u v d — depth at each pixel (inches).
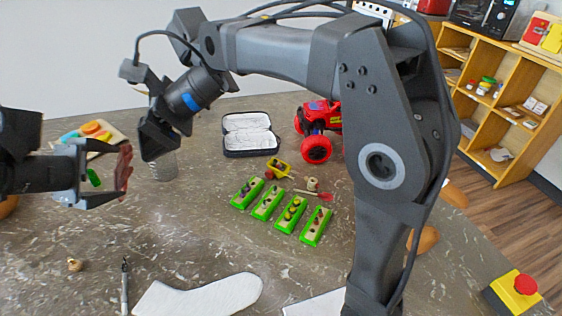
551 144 66.35
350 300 12.34
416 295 19.19
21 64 29.45
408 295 19.18
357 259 10.64
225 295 18.36
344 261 21.24
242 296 18.37
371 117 6.94
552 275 50.62
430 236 20.27
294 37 8.58
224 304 17.86
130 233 21.99
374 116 6.86
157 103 15.01
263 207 24.08
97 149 18.21
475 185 72.15
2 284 17.40
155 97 15.66
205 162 29.63
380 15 94.86
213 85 15.07
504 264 21.31
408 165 6.67
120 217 23.17
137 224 22.74
